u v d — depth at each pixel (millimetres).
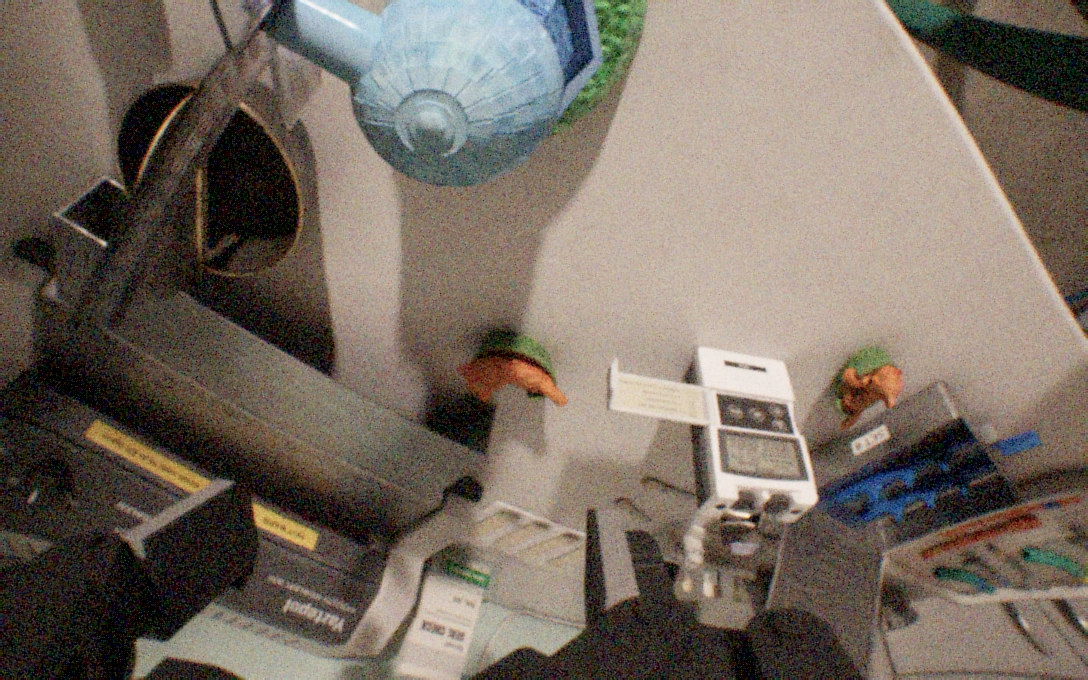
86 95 234
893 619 667
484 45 83
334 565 394
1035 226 1133
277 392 315
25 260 283
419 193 266
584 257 283
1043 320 274
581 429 388
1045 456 376
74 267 260
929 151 215
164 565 82
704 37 199
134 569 76
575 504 469
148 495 333
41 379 346
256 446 369
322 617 392
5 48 220
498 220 273
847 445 360
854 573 413
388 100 86
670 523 484
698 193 250
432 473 359
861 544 426
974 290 266
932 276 263
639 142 236
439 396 377
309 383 304
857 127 214
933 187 227
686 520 478
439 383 367
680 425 375
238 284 322
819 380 331
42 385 318
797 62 200
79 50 217
